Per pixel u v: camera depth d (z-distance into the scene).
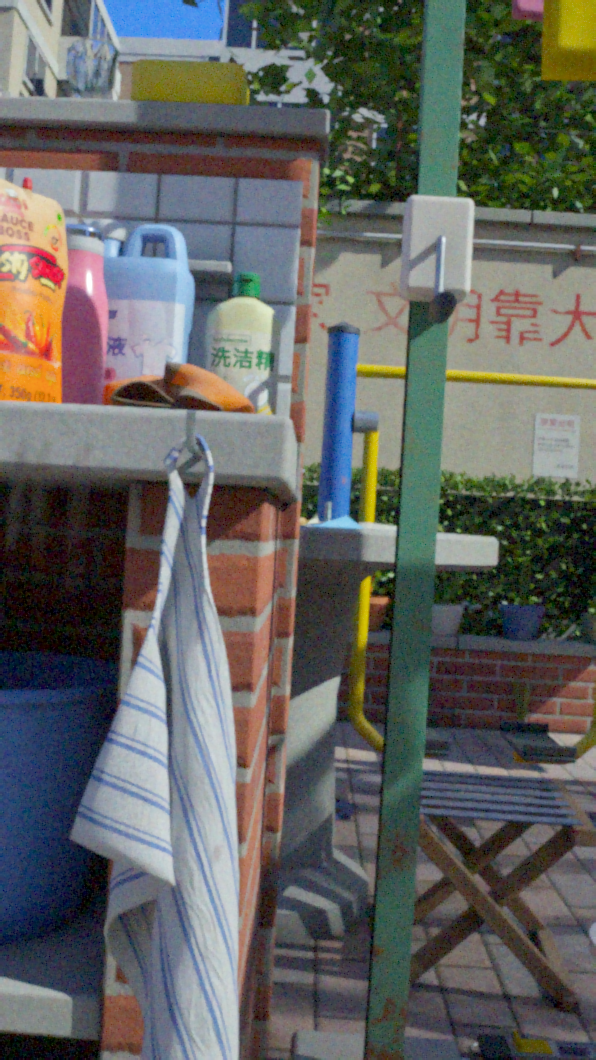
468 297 4.502
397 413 4.507
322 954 1.621
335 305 4.512
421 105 1.129
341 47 5.187
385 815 1.114
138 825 0.670
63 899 0.950
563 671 3.682
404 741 1.114
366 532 1.484
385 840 1.114
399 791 1.114
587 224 4.455
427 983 1.533
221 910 0.687
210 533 0.809
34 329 0.826
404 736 1.114
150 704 0.684
